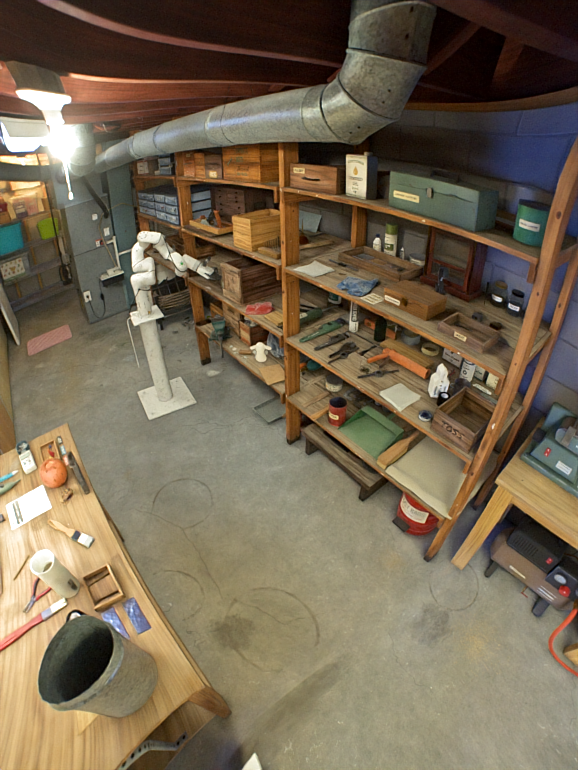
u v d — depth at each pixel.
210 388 3.180
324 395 2.383
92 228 3.660
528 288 1.482
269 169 1.752
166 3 0.540
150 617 0.918
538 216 0.937
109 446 2.642
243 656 1.503
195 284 2.837
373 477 2.172
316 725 1.253
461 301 1.578
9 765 0.687
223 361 3.493
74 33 0.739
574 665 1.391
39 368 3.505
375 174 1.326
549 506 1.226
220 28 0.600
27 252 4.770
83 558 1.055
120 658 0.614
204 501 2.280
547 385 1.575
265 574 1.888
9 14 0.689
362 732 1.231
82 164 1.891
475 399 1.567
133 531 2.077
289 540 2.061
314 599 1.762
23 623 0.865
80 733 0.699
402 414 1.623
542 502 1.246
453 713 1.269
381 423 2.082
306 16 0.684
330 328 2.180
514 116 1.188
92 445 2.645
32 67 0.706
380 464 1.919
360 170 1.318
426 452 1.980
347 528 2.113
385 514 2.176
